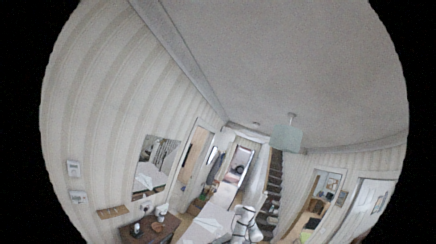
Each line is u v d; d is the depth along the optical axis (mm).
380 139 292
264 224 1705
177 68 758
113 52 287
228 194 3768
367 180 386
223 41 511
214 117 1868
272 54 469
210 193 2825
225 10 321
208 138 2145
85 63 167
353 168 658
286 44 373
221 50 587
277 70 560
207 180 2801
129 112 503
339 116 581
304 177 1840
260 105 1126
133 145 578
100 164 331
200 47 615
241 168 7720
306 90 581
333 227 393
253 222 754
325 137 1078
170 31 493
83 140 229
